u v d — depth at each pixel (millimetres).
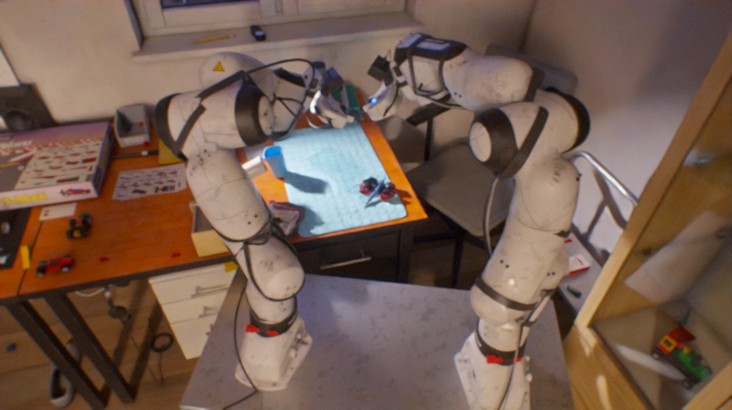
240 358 1132
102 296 2173
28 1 1581
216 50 1798
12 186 1494
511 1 2034
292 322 1171
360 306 1345
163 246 1399
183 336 1752
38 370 1902
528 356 1151
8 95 1656
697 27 1350
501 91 839
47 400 1810
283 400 1142
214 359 1223
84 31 1684
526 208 822
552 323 1301
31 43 1666
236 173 837
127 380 1869
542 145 799
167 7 1829
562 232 833
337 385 1170
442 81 997
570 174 781
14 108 1677
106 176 1646
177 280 1552
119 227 1459
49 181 1512
